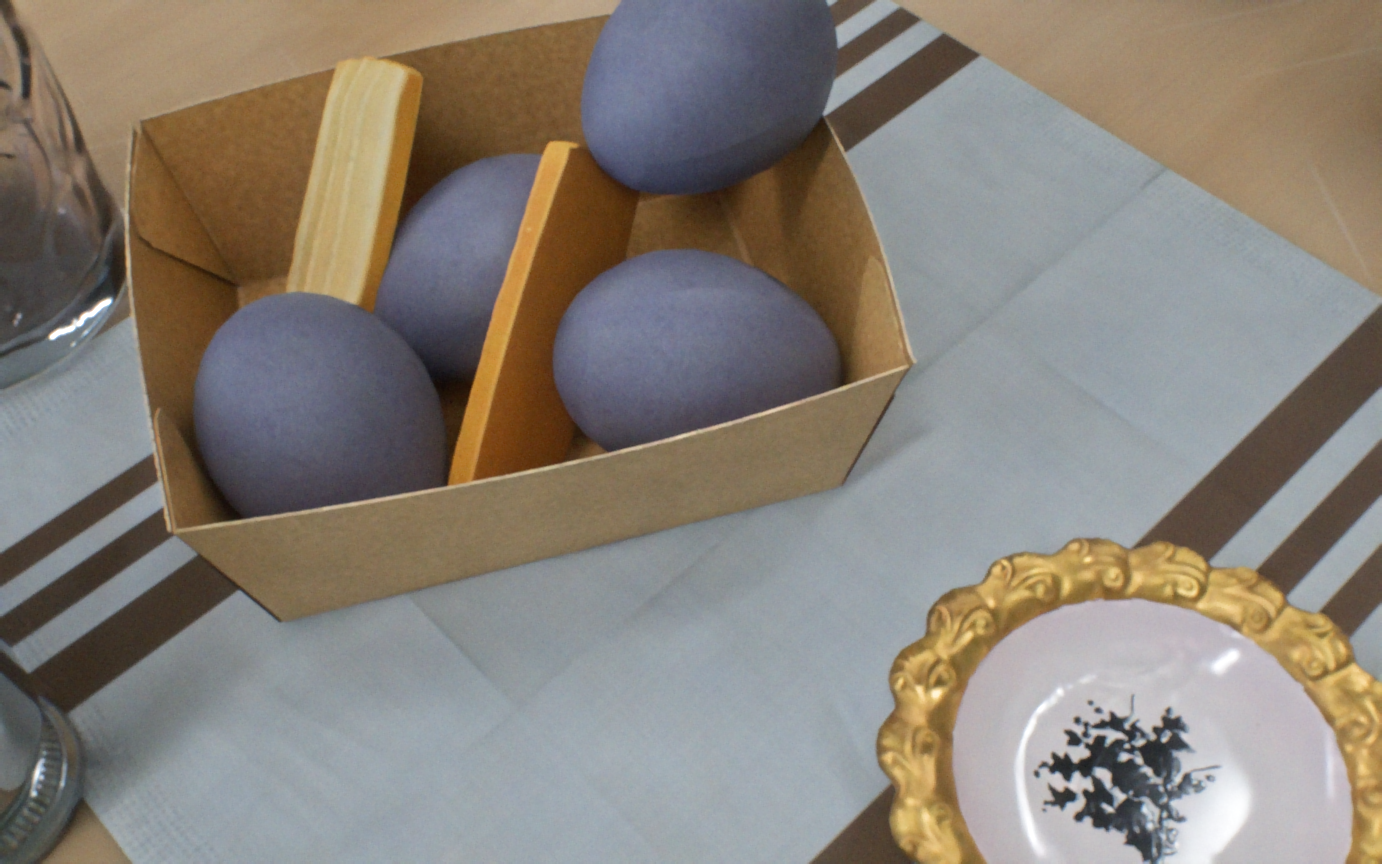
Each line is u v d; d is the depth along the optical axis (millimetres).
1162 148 470
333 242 392
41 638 375
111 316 437
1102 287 435
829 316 394
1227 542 384
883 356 356
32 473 404
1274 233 447
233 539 324
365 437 338
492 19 512
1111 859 331
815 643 370
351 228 388
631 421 346
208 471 351
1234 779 341
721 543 387
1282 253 442
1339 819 330
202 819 346
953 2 513
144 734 359
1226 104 481
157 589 382
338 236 390
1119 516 389
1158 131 474
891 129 476
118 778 352
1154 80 488
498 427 362
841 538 387
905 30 504
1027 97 483
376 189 380
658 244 448
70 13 519
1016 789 341
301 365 334
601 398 346
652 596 378
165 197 398
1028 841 333
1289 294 433
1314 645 348
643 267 352
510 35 412
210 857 341
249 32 511
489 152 434
